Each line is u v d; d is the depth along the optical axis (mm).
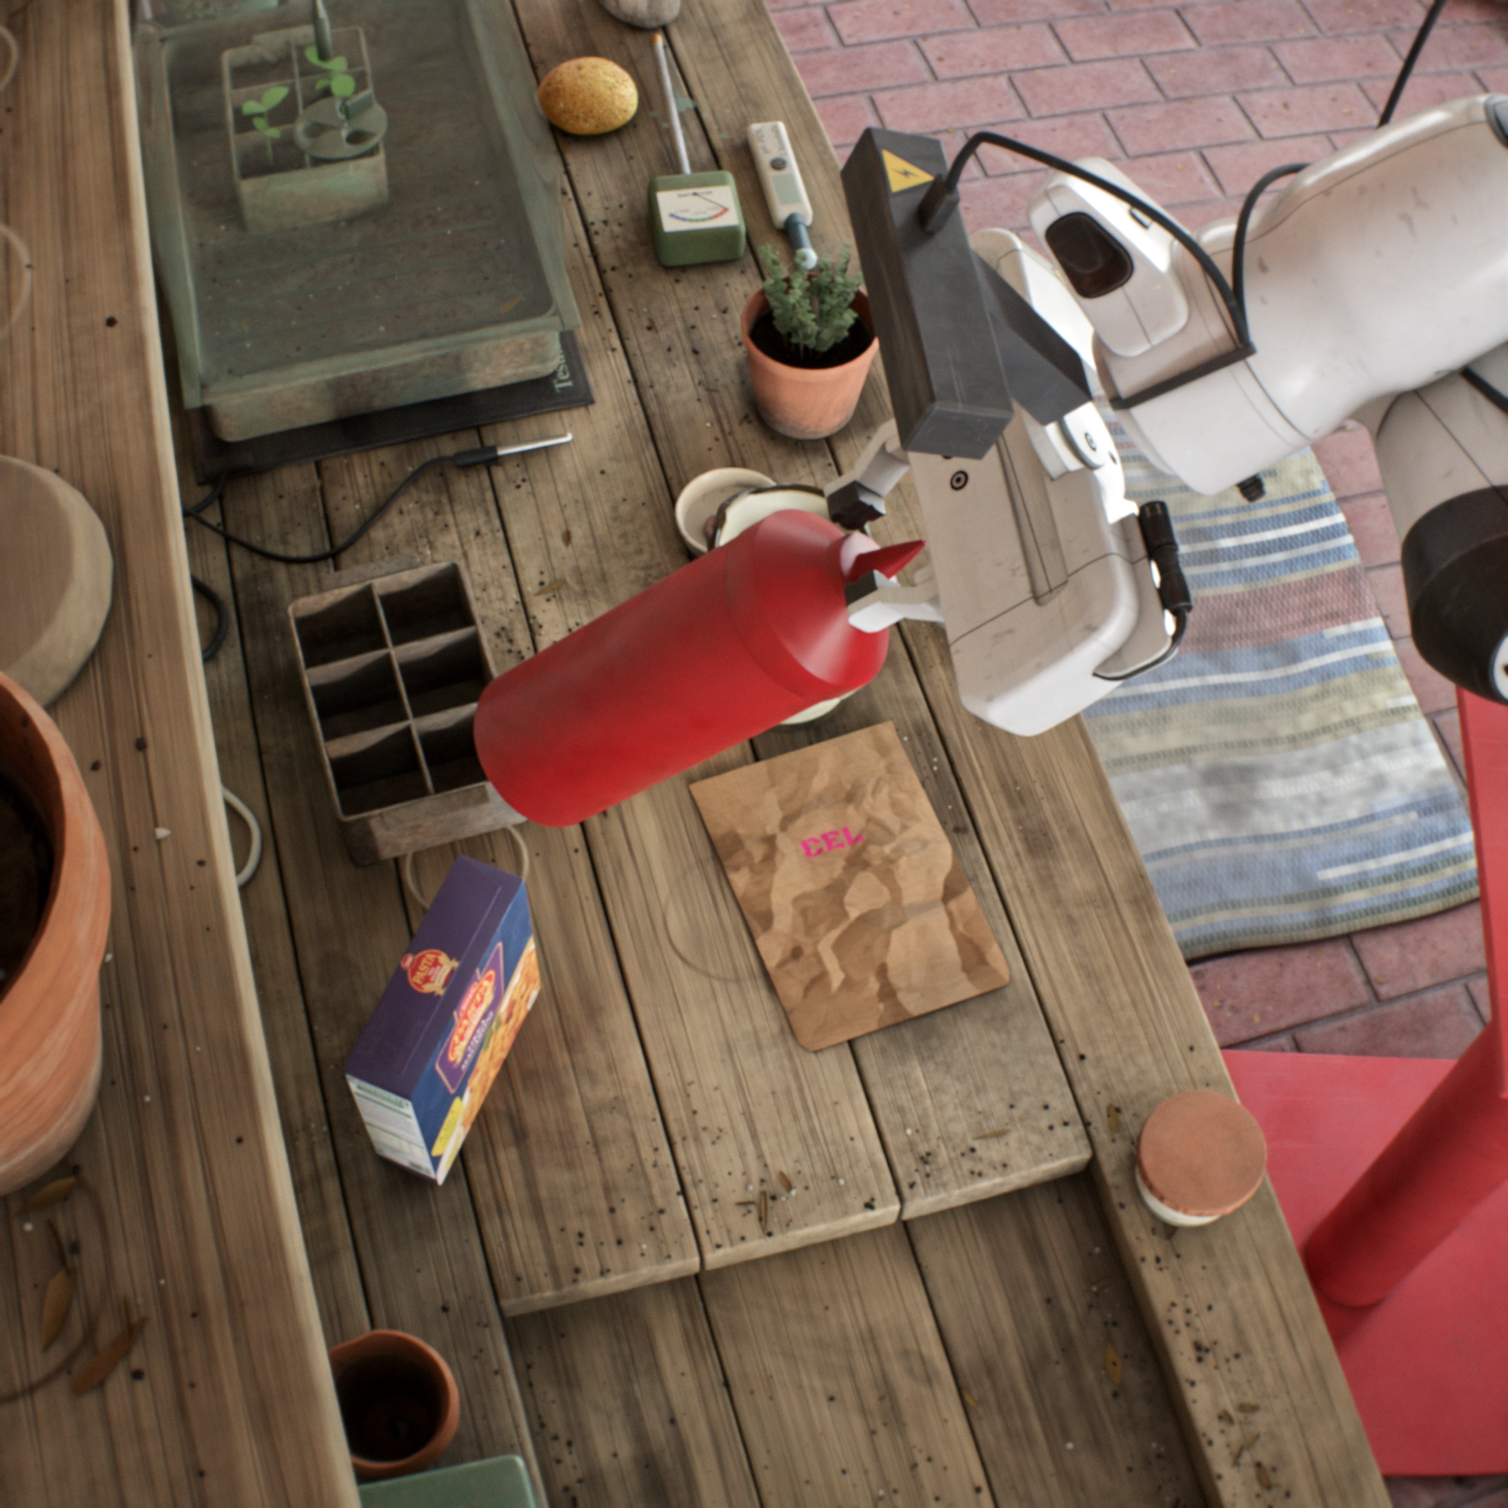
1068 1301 1071
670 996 1133
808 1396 1041
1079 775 1215
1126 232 694
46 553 478
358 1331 1023
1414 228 643
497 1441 994
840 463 1339
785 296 1293
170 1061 425
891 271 663
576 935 1152
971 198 2730
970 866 1181
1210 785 2233
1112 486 765
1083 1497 1011
